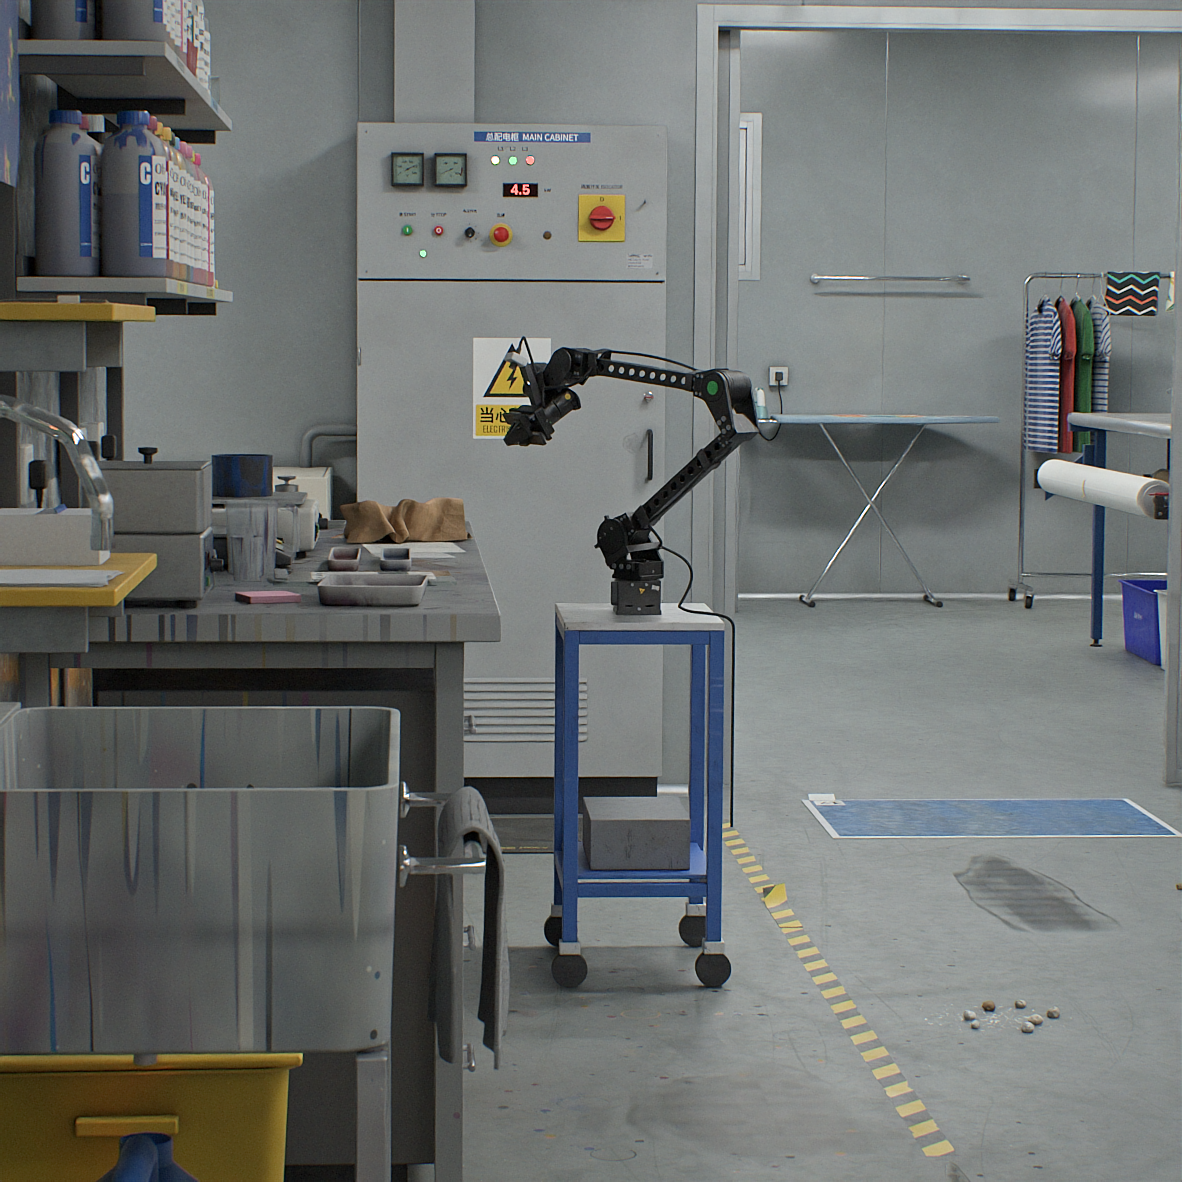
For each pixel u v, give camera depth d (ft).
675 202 26.113
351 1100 13.923
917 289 45.747
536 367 19.593
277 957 8.955
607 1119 15.654
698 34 25.986
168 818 8.885
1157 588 39.061
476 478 25.103
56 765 10.776
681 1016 18.014
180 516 13.492
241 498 16.697
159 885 8.907
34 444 15.198
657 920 20.938
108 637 13.313
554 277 24.998
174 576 13.514
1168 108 45.749
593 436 25.134
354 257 25.979
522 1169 14.712
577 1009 18.182
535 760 25.341
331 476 25.566
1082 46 45.584
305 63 25.809
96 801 8.865
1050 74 45.590
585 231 24.972
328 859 8.930
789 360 45.718
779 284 45.608
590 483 25.167
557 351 19.378
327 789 8.907
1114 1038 17.523
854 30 26.302
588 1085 16.355
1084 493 36.186
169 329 25.933
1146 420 36.049
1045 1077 16.595
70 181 13.270
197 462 13.932
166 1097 11.455
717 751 18.680
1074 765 28.564
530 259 24.973
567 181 24.936
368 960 8.989
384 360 24.969
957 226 45.702
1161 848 23.994
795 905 21.516
